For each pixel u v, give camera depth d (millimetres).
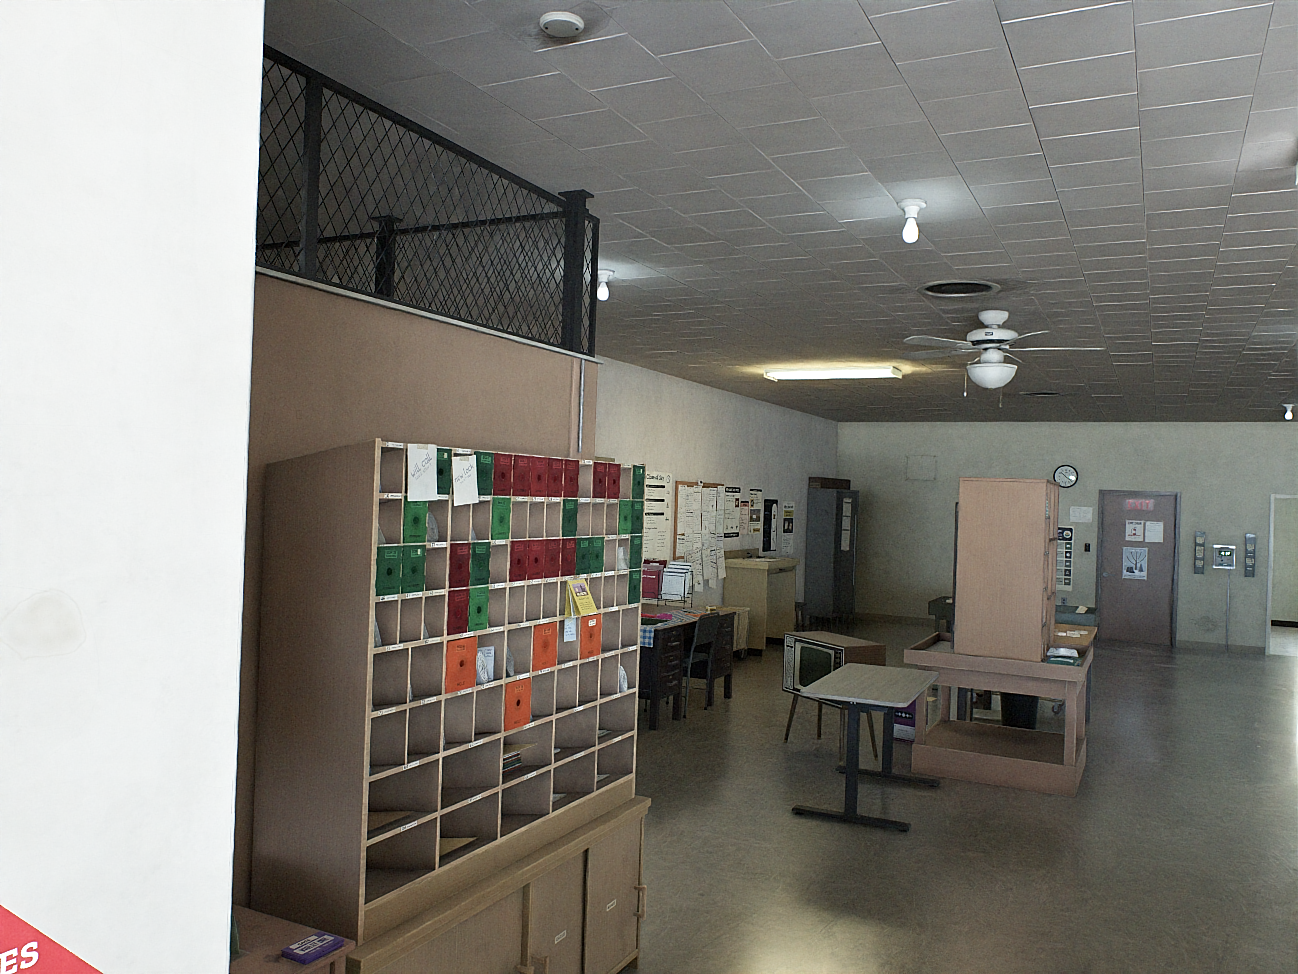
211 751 555
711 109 3228
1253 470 13330
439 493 2770
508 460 3057
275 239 5173
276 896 2672
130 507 507
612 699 3908
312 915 2613
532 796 3369
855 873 4940
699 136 3475
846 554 14575
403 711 2689
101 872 499
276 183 4198
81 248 480
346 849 2566
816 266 5345
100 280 489
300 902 2633
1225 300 5832
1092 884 4905
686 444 10846
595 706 3604
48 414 469
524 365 3835
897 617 15401
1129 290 5658
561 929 3399
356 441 3049
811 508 14563
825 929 4283
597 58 2877
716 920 4335
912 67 2864
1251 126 3209
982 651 6753
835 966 3946
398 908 2676
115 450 499
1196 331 6855
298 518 2662
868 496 15643
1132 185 3834
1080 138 3365
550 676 3346
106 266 492
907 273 5434
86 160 481
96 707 494
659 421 10249
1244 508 13368
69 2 471
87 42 480
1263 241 4549
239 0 557
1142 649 13338
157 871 527
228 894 569
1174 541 13781
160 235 518
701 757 7029
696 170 3839
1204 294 5691
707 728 7913
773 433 13252
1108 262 5034
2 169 447
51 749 475
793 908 4491
